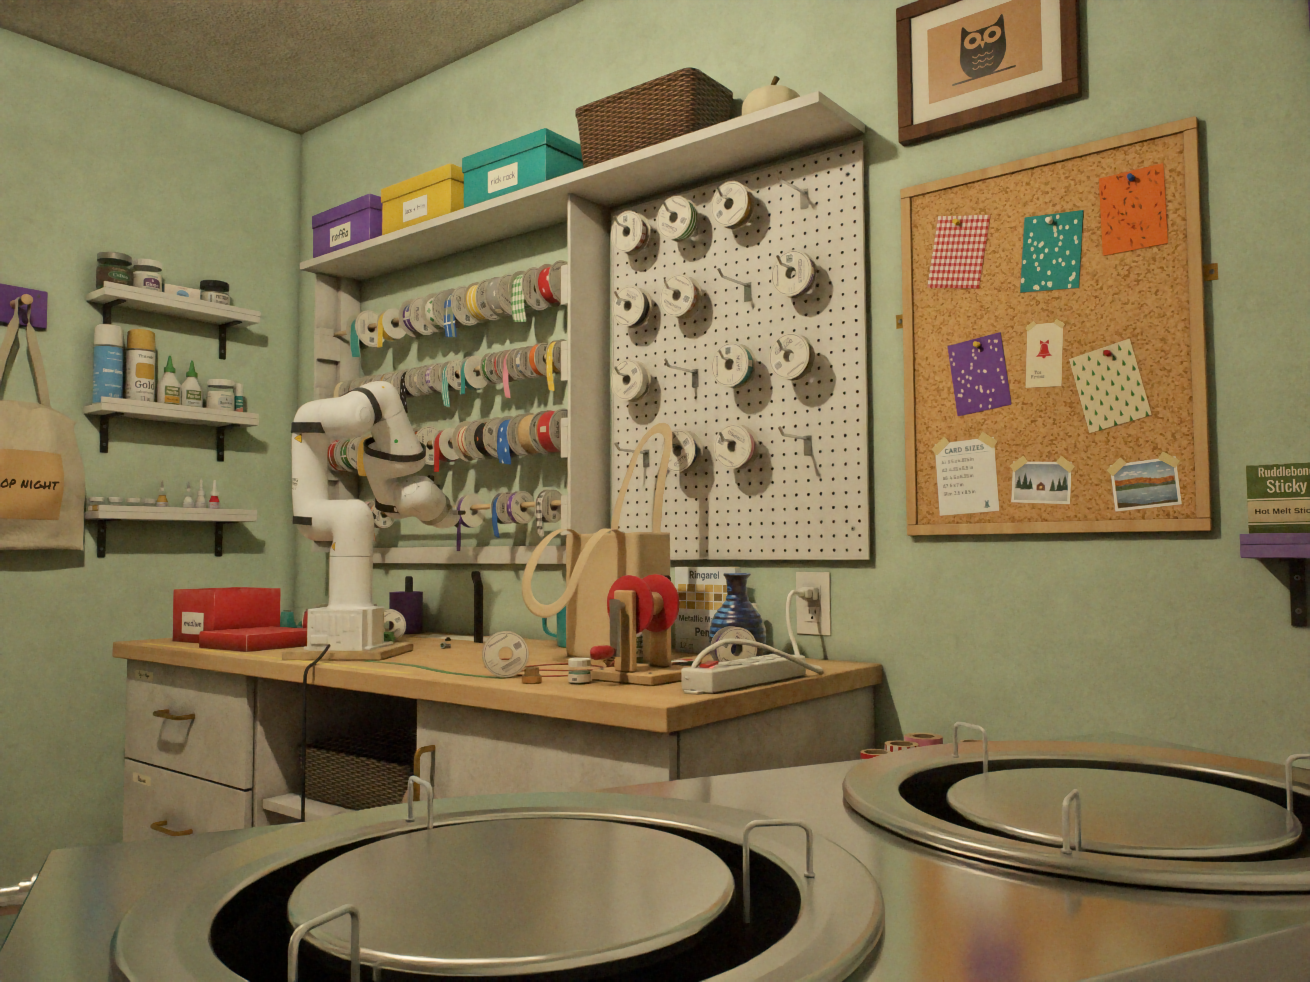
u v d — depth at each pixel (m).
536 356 2.144
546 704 1.388
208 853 0.662
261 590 2.259
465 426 2.302
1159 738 1.452
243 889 0.585
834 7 1.839
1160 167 1.471
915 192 1.708
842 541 1.768
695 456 1.928
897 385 1.731
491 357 2.252
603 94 2.194
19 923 0.538
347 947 0.475
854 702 1.674
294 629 2.128
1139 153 1.491
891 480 1.731
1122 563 1.493
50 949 0.502
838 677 1.603
